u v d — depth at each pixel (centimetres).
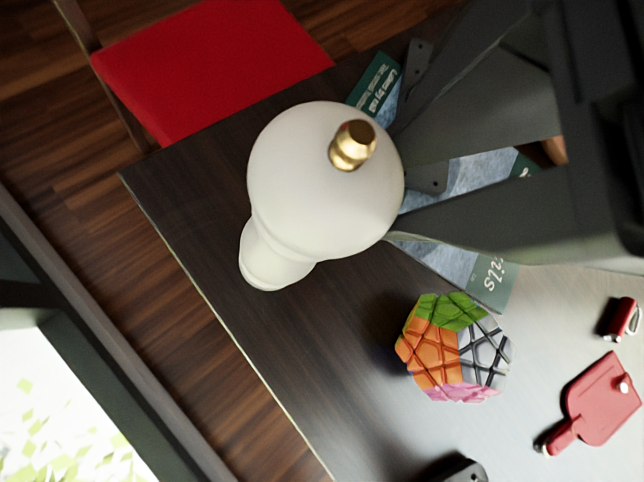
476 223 7.8
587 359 35.4
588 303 37.1
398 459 28.2
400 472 28.0
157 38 58.5
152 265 94.9
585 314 36.7
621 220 5.5
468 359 22.6
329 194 8.9
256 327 27.5
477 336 23.1
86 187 94.8
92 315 81.6
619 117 6.4
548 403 33.1
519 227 6.8
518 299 34.8
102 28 106.1
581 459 32.6
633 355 37.1
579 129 5.9
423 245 32.7
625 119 5.8
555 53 6.5
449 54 9.2
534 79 8.8
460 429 30.1
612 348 36.6
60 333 74.1
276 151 9.2
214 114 57.9
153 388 82.6
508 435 31.2
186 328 93.7
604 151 5.7
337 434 27.3
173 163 28.7
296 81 63.5
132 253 94.2
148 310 92.2
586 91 6.0
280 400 26.8
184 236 27.6
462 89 9.2
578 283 37.4
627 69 5.5
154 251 95.8
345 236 9.5
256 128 31.4
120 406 74.1
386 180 9.6
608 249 5.5
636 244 5.5
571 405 33.1
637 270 6.8
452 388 23.5
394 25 138.3
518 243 6.8
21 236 81.4
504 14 7.6
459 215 8.3
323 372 28.1
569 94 6.1
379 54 36.3
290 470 92.6
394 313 30.9
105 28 106.3
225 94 59.2
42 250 81.8
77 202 93.4
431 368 24.4
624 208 5.6
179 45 59.1
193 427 87.9
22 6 101.2
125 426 73.5
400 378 29.7
